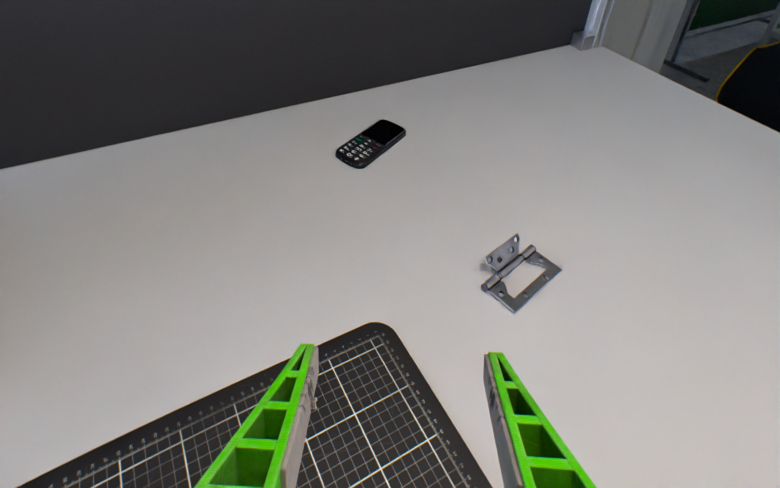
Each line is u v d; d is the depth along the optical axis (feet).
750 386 1.718
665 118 3.193
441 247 2.186
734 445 1.559
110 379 1.632
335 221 2.293
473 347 1.786
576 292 2.009
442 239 2.227
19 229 2.161
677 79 10.221
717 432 1.586
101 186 2.417
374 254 2.136
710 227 2.362
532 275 2.074
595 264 2.138
